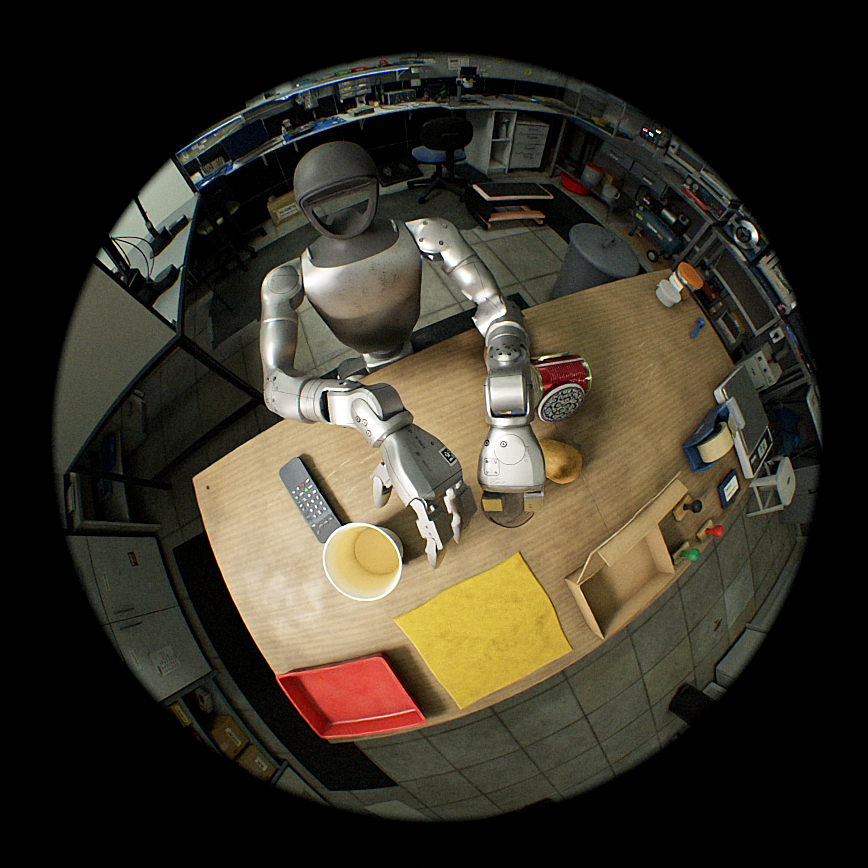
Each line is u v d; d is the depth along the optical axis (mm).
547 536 528
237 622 1250
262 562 517
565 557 517
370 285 446
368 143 1692
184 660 920
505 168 2038
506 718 1120
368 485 554
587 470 555
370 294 462
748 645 903
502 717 1124
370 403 329
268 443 574
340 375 816
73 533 638
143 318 511
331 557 418
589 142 1711
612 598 489
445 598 504
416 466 315
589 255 1112
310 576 513
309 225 1915
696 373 607
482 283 448
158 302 713
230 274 1828
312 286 419
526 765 985
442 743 1076
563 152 2000
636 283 673
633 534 337
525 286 1711
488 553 524
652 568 498
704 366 614
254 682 1147
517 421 336
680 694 994
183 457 1264
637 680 1119
